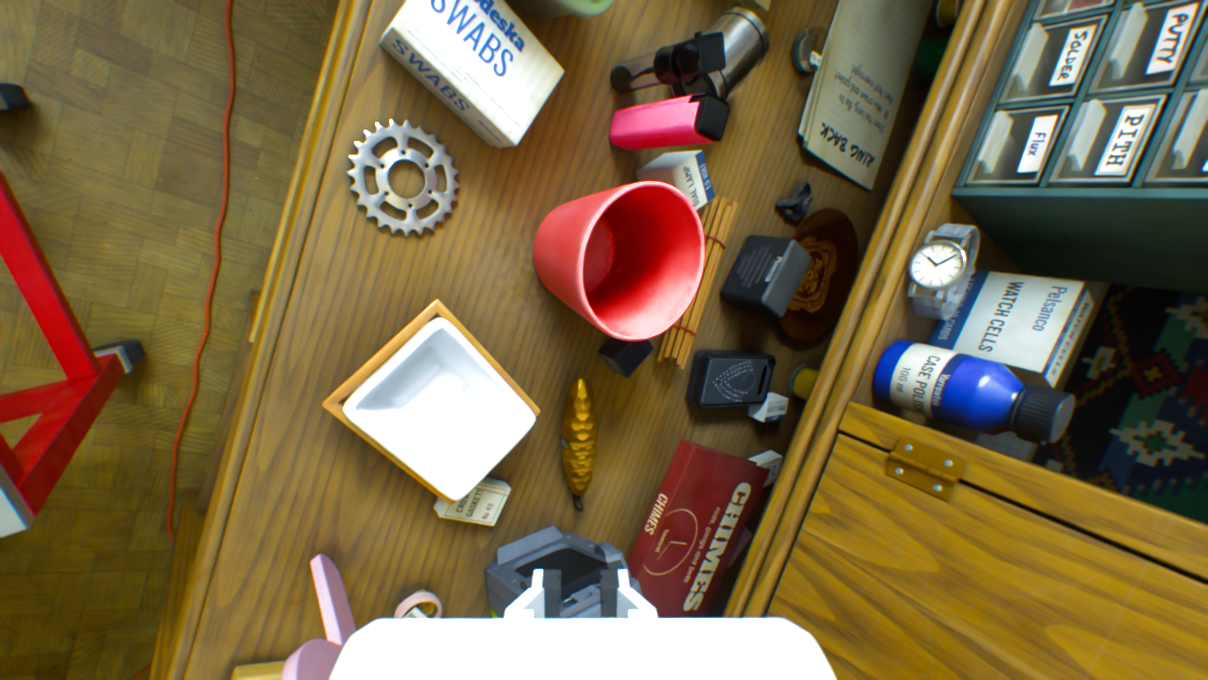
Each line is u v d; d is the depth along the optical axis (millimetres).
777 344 608
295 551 372
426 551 430
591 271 432
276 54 823
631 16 398
